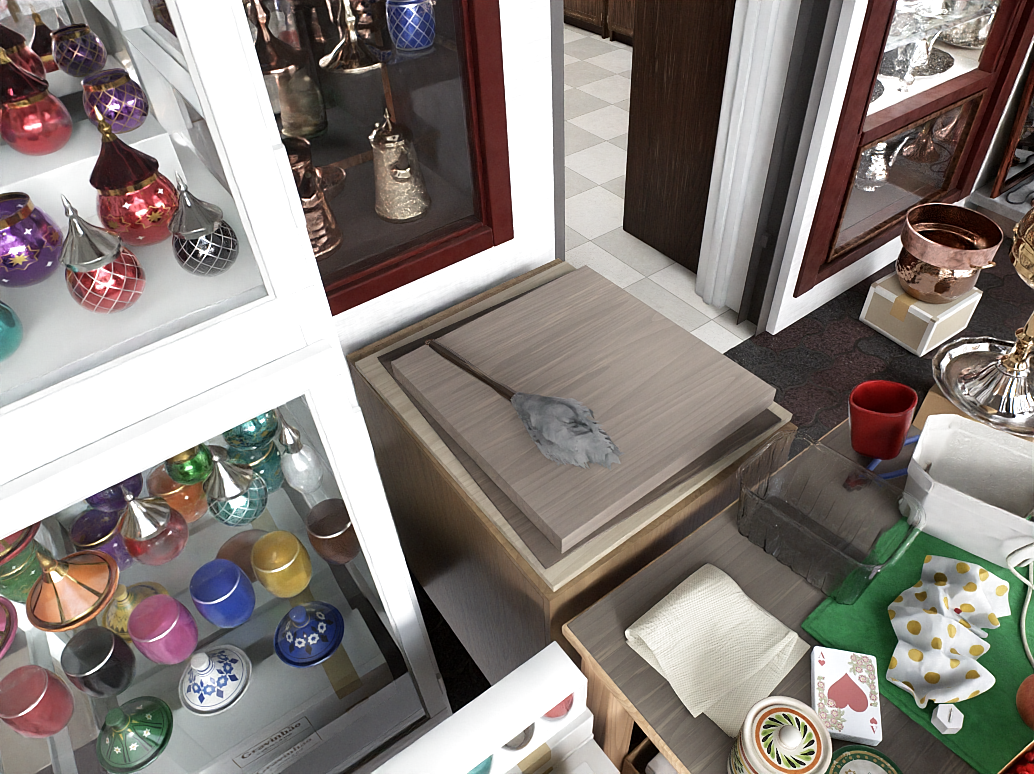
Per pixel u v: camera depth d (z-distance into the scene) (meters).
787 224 1.865
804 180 1.780
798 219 1.851
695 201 2.215
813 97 1.615
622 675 0.736
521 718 0.712
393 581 0.817
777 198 1.873
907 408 0.901
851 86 1.611
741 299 2.166
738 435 0.933
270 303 0.518
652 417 0.925
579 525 0.808
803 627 0.759
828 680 0.700
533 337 1.058
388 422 1.075
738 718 0.691
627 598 0.801
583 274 1.170
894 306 2.013
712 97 1.971
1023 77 2.194
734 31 1.716
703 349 1.017
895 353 2.032
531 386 0.981
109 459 0.508
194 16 0.384
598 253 2.491
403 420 1.005
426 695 1.038
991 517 0.741
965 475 0.855
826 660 0.714
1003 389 1.599
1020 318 2.116
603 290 1.134
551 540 0.824
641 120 2.254
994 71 2.065
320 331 0.583
